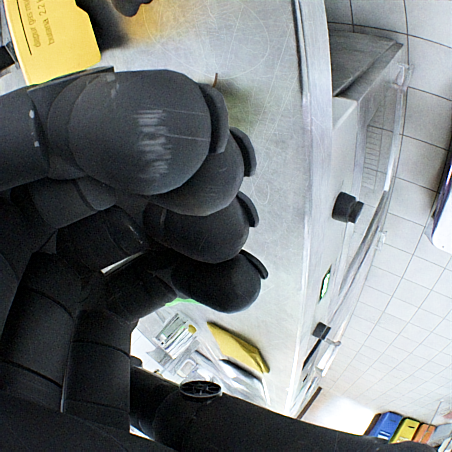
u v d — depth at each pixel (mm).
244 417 76
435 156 840
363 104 330
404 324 1513
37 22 149
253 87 168
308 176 189
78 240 98
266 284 326
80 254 99
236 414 78
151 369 1259
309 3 118
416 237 1117
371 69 408
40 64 171
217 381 1681
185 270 108
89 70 55
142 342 1140
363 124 355
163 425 84
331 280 521
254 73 160
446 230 711
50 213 77
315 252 261
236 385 1116
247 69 161
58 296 88
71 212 80
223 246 85
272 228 251
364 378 2380
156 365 1281
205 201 64
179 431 80
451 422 1749
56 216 78
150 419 92
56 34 168
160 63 202
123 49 215
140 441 58
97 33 211
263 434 65
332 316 817
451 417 1386
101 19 202
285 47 135
